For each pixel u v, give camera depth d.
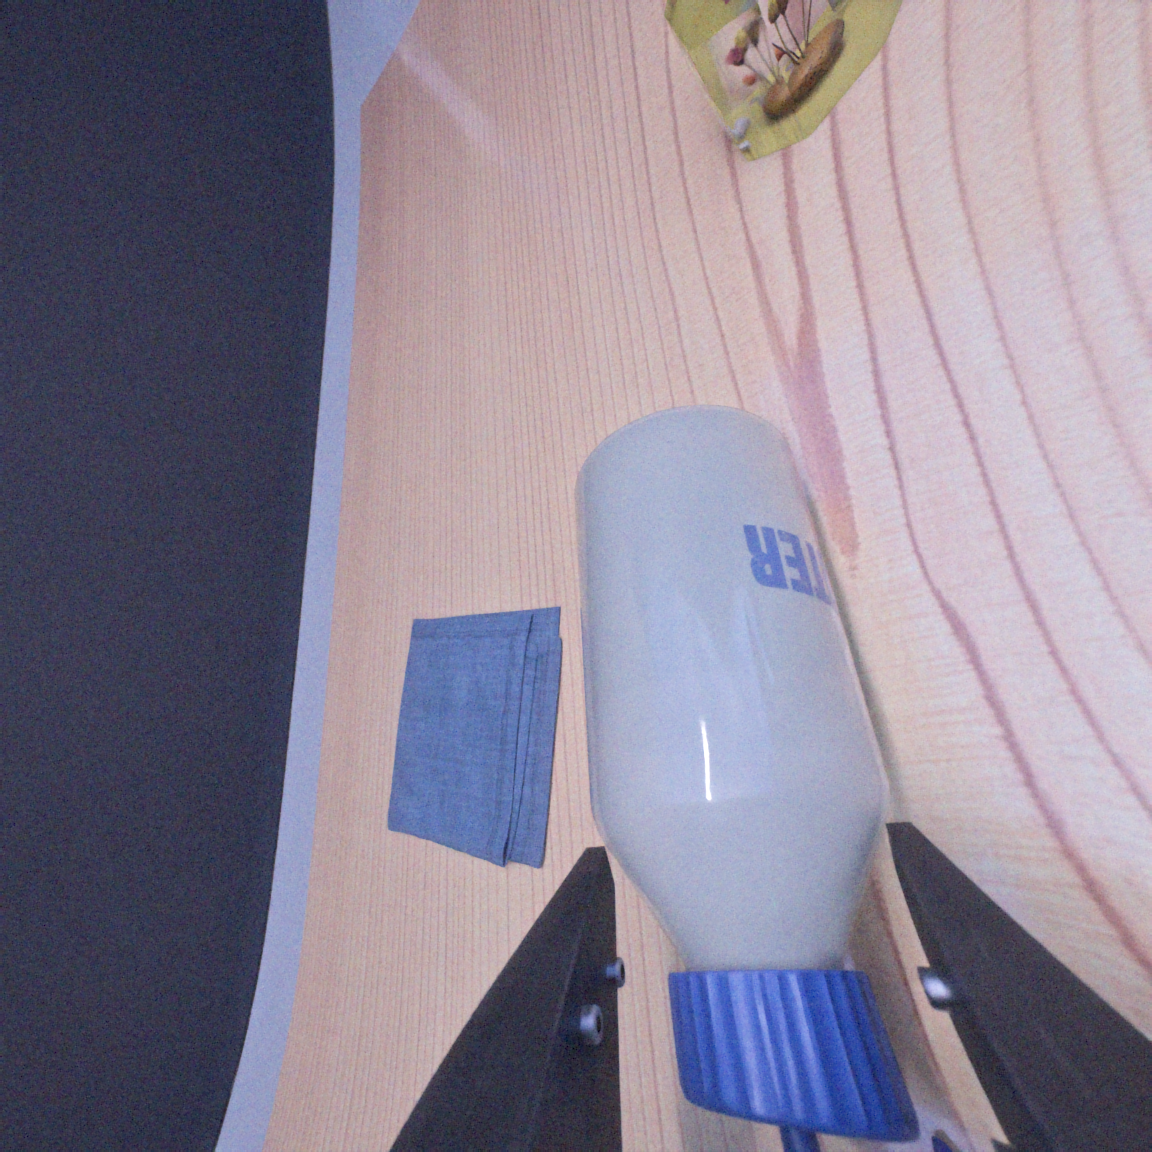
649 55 0.331
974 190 0.212
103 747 0.377
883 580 0.203
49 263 0.423
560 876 0.265
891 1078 0.127
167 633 0.411
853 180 0.240
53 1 0.480
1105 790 0.163
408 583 0.386
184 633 0.419
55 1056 0.355
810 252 0.245
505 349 0.367
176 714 0.405
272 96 0.575
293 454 0.505
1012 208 0.204
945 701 0.186
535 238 0.368
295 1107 0.351
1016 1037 0.101
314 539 0.488
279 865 0.423
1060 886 0.165
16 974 0.349
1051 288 0.193
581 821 0.264
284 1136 0.351
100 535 0.398
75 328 0.420
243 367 0.490
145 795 0.386
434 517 0.382
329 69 0.632
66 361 0.412
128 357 0.435
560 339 0.335
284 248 0.543
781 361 0.244
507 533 0.333
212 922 0.398
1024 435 0.187
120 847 0.375
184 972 0.386
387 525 0.416
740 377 0.255
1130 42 0.201
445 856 0.315
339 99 0.616
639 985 0.232
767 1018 0.125
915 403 0.208
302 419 0.518
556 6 0.393
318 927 0.375
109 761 0.378
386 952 0.330
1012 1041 0.101
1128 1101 0.097
